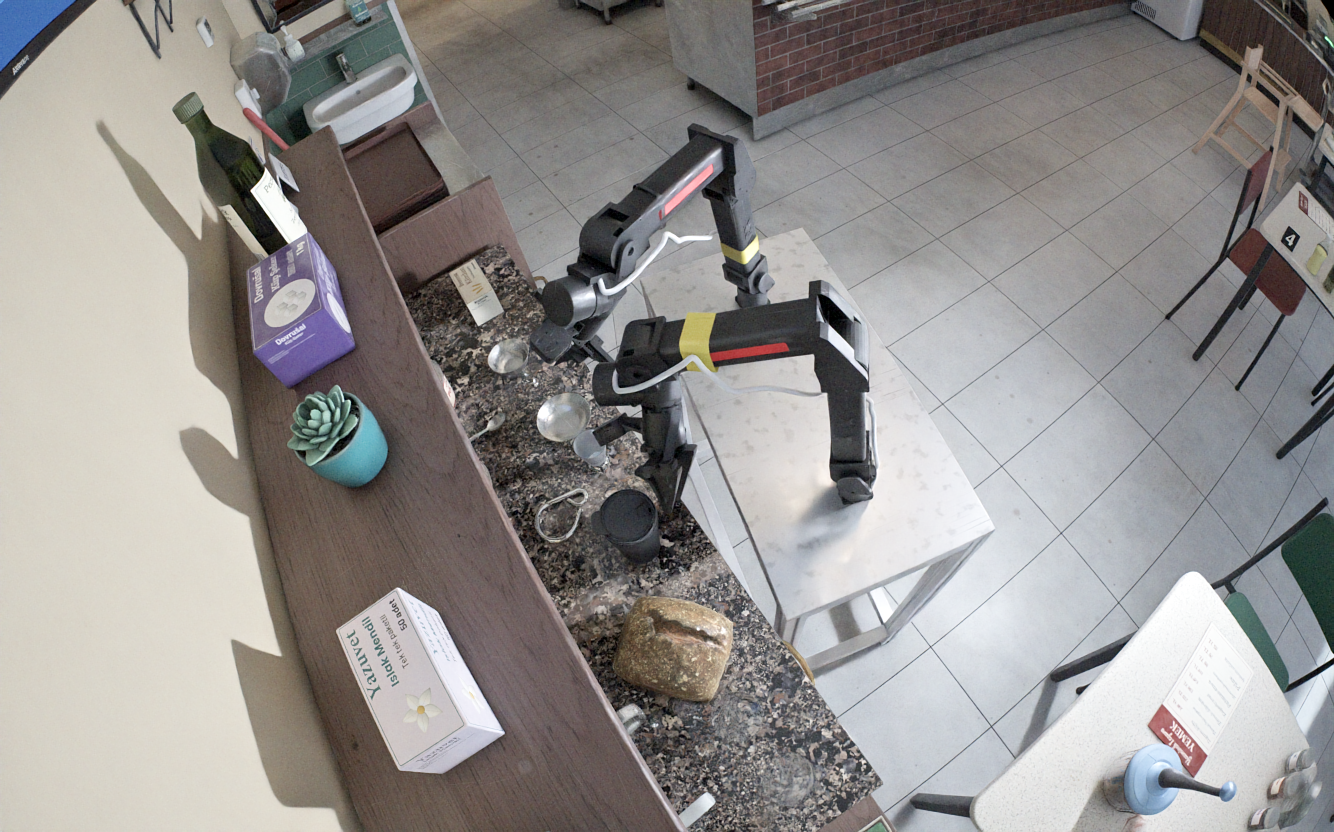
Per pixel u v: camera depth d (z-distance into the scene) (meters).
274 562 0.589
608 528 0.930
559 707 0.469
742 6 2.364
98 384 0.407
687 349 0.745
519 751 0.455
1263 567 1.570
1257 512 1.669
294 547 0.574
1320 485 1.633
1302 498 1.637
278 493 0.610
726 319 0.737
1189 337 2.070
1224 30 2.985
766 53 2.536
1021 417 2.024
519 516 1.103
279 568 0.564
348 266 0.778
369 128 2.258
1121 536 1.753
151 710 0.301
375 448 0.578
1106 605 1.658
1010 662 1.640
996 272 2.356
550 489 1.121
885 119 2.953
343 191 0.879
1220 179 2.520
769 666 0.917
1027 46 3.289
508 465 1.158
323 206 0.869
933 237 2.491
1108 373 2.054
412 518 0.572
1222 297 2.139
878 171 2.744
